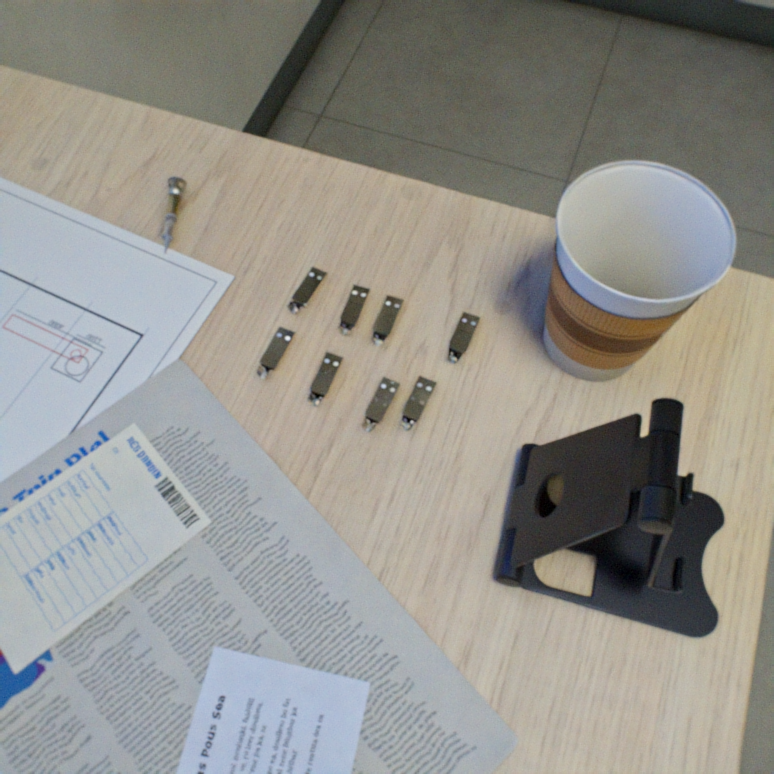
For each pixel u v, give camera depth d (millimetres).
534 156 1751
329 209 539
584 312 405
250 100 1656
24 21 963
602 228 445
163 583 420
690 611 407
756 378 474
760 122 1790
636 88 1846
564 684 395
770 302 499
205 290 507
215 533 432
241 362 484
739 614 410
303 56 1857
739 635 405
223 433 461
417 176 1728
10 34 948
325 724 386
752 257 1615
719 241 395
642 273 462
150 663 401
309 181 551
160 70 1288
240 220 536
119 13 1138
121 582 418
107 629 409
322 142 1779
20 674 398
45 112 586
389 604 414
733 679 395
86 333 493
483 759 379
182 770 378
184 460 453
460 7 1987
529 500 409
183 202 544
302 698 392
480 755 380
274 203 542
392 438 459
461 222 532
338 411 467
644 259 454
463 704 391
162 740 384
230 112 1583
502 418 464
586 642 404
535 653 402
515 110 1818
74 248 524
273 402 471
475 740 383
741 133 1775
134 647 405
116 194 548
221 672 398
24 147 569
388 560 425
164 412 467
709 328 491
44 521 435
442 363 482
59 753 382
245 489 443
